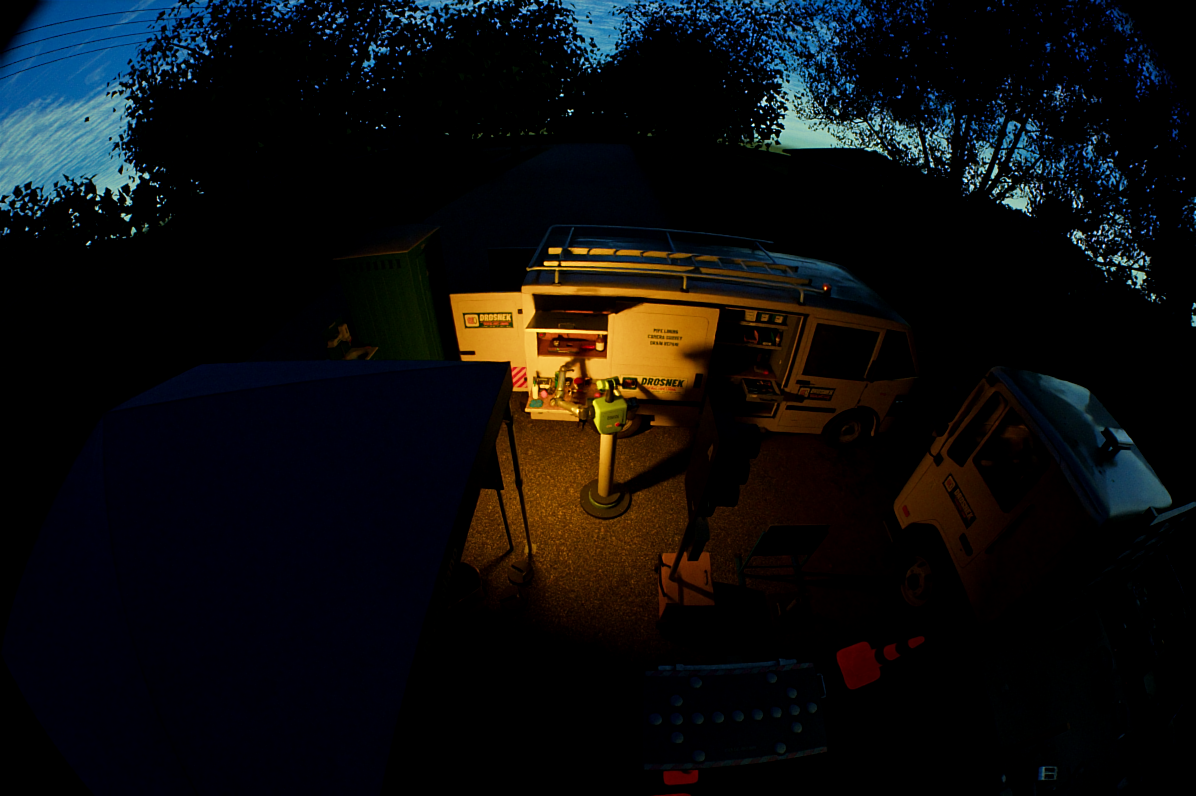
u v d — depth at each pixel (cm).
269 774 70.8
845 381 416.6
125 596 74.4
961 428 255.2
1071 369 454.2
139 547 87.5
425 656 130.4
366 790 82.5
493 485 321.4
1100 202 235.1
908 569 320.0
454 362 247.8
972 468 238.4
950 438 268.4
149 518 96.1
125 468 97.7
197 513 110.3
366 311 507.9
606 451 381.1
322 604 118.0
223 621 94.1
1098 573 99.1
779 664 186.5
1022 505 180.9
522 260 534.8
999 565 193.3
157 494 102.7
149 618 77.0
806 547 331.9
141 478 101.1
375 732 97.2
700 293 379.3
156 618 78.9
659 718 168.5
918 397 584.0
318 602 117.7
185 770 54.9
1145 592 151.0
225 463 127.9
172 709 64.8
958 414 261.6
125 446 101.8
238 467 130.6
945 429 262.6
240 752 70.3
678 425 482.9
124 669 64.7
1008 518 192.6
